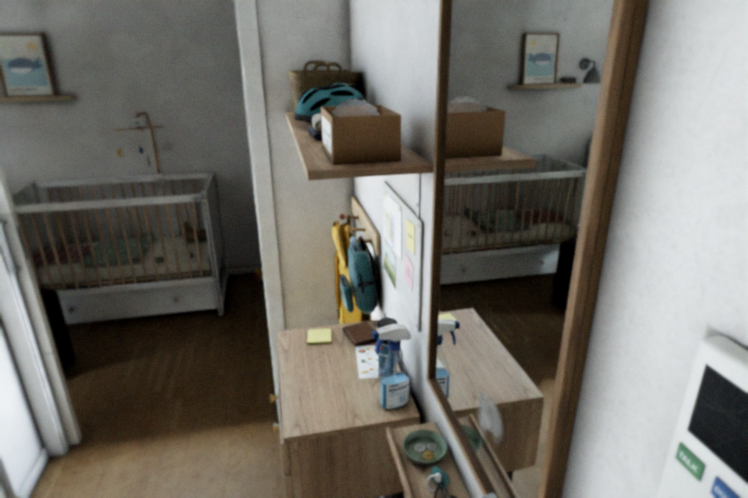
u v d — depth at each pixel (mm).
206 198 3159
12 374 2068
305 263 2224
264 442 2363
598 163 483
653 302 461
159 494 2091
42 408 2191
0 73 3239
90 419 2519
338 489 1320
